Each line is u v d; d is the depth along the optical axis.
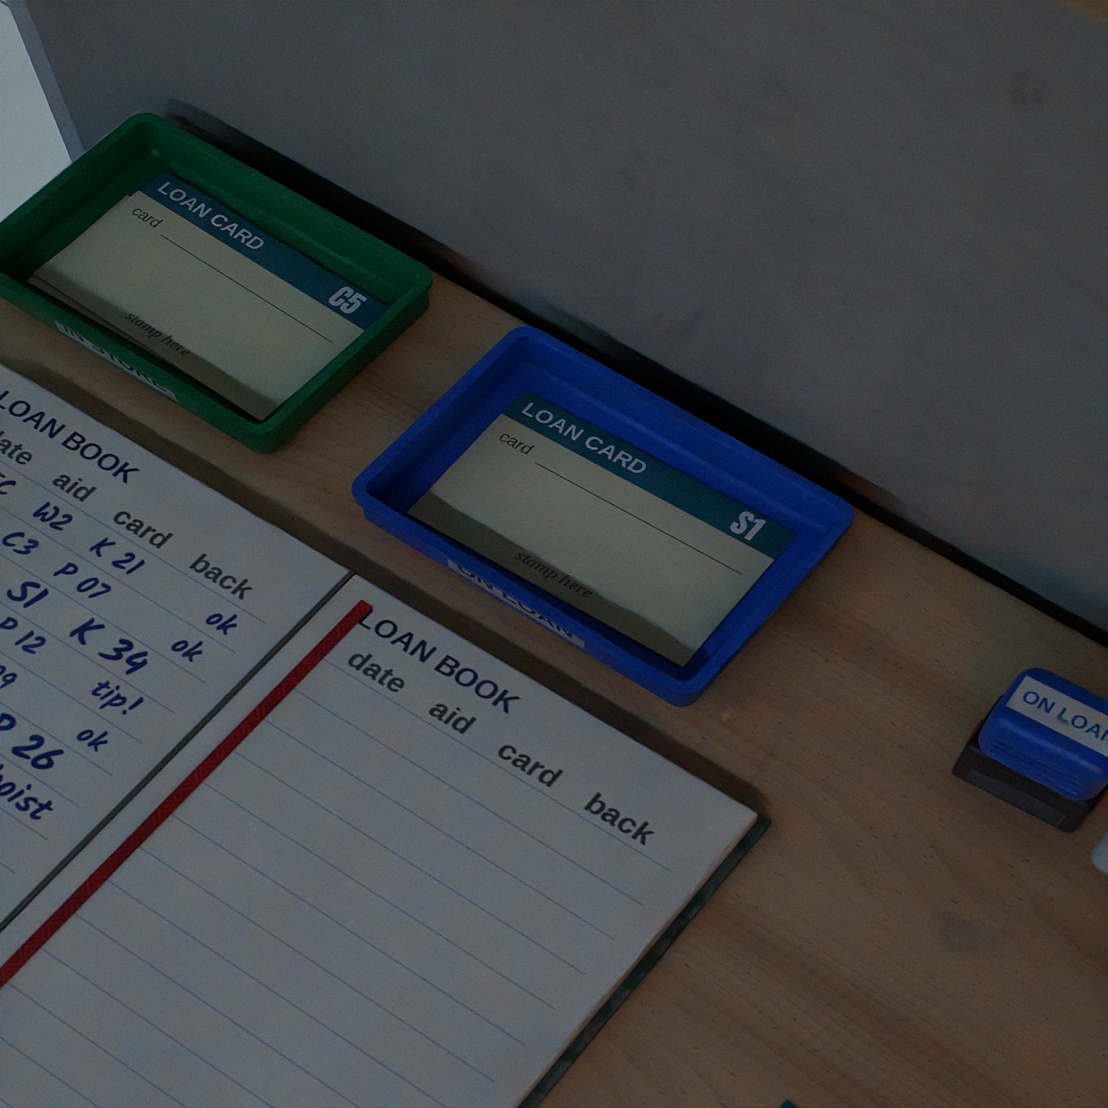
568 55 0.752
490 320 0.933
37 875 0.794
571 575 0.865
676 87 0.726
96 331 0.899
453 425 0.898
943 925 0.795
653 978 0.786
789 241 0.765
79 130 1.105
